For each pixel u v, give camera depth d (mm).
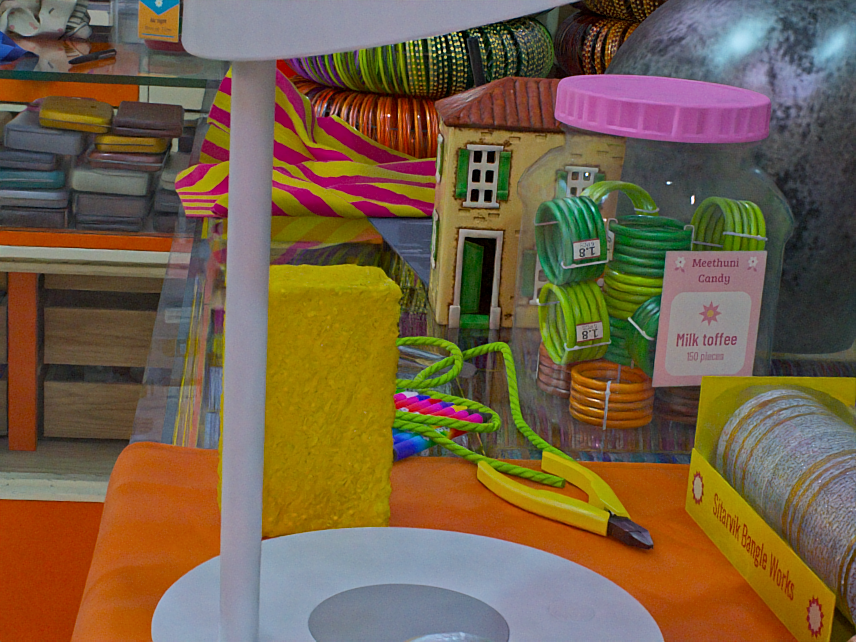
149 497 772
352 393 732
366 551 692
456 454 851
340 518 748
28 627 2400
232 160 556
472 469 842
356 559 683
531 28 1630
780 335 1059
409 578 668
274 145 1544
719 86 944
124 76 2143
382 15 477
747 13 1025
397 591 656
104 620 648
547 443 874
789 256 1030
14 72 2129
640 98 867
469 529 767
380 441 742
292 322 715
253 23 501
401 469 835
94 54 2253
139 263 2270
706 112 861
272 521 739
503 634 624
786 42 1007
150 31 2333
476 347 988
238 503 586
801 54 1004
